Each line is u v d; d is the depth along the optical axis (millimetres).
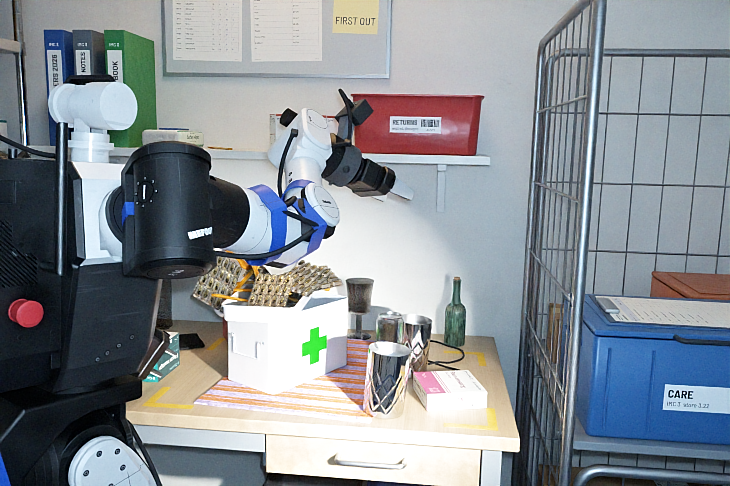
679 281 1648
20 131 1953
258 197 881
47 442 857
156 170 752
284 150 1161
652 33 1763
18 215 761
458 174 1882
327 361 1585
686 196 1819
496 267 1912
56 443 885
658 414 1215
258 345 1449
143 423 1357
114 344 877
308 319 1510
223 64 1904
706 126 1784
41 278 792
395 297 1961
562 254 1884
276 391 1452
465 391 1402
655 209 1834
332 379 1549
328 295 1673
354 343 1826
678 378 1201
